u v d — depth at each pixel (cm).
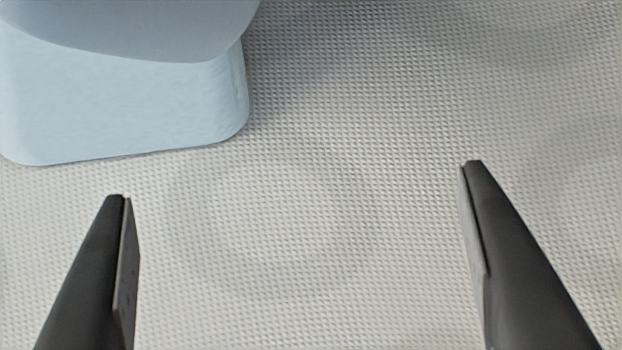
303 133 48.6
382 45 50.2
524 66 49.5
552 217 46.6
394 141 48.3
